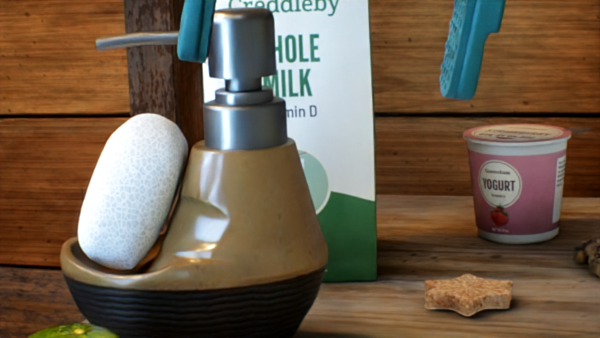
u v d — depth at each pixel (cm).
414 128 107.4
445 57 44.6
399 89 107.2
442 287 64.9
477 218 78.4
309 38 67.6
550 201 76.2
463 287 64.7
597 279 68.1
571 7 101.7
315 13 67.4
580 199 88.3
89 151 116.5
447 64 44.0
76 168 117.3
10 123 118.4
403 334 60.6
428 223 83.4
